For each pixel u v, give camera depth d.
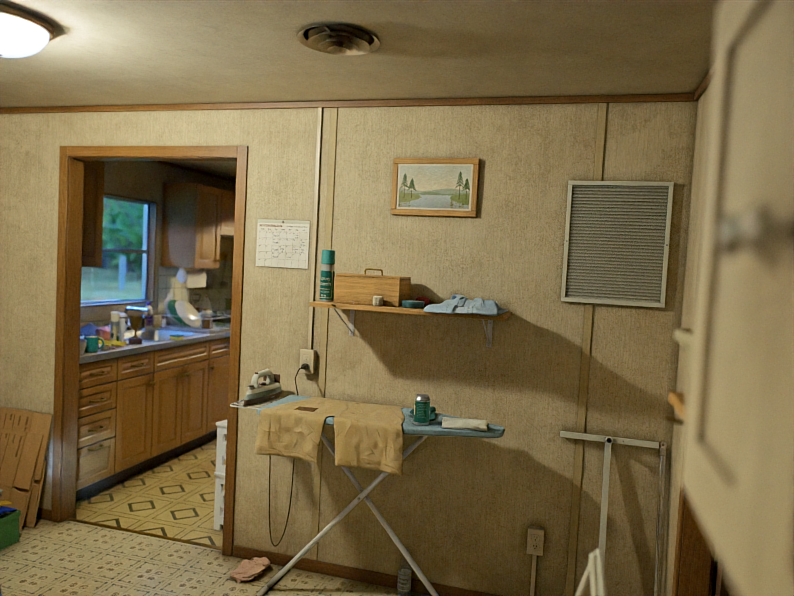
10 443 3.518
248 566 3.055
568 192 2.693
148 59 2.479
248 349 3.160
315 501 3.085
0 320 3.581
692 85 2.451
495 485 2.847
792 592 0.377
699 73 2.304
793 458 0.389
